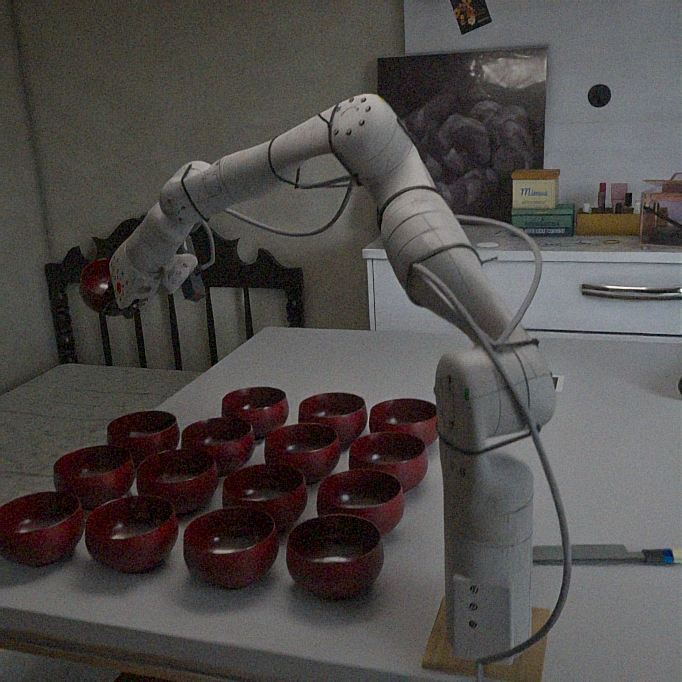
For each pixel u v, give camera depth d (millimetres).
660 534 1114
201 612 1004
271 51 2621
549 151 2398
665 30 2216
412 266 910
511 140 2375
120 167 2911
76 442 2377
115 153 2901
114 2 2738
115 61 2799
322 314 2834
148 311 3050
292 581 1056
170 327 3041
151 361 3111
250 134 2724
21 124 2930
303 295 2835
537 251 904
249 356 1936
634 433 1422
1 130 2838
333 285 2790
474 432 795
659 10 2207
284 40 2598
